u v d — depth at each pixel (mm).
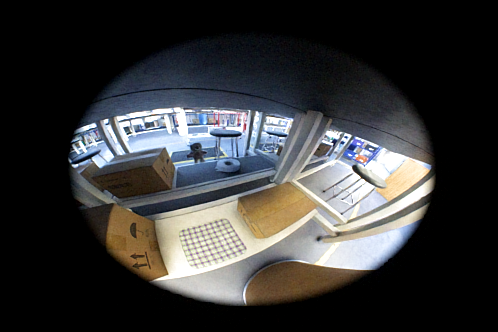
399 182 550
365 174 375
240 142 1877
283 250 343
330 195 765
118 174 228
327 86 75
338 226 380
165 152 478
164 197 396
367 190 864
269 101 280
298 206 306
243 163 794
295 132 508
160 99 193
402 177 516
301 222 363
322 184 917
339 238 271
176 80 84
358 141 1606
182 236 243
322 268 127
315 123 306
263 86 133
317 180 977
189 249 204
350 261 199
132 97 99
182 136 2018
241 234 299
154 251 138
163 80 72
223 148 1491
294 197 343
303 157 529
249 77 95
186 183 506
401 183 522
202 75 82
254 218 252
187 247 209
